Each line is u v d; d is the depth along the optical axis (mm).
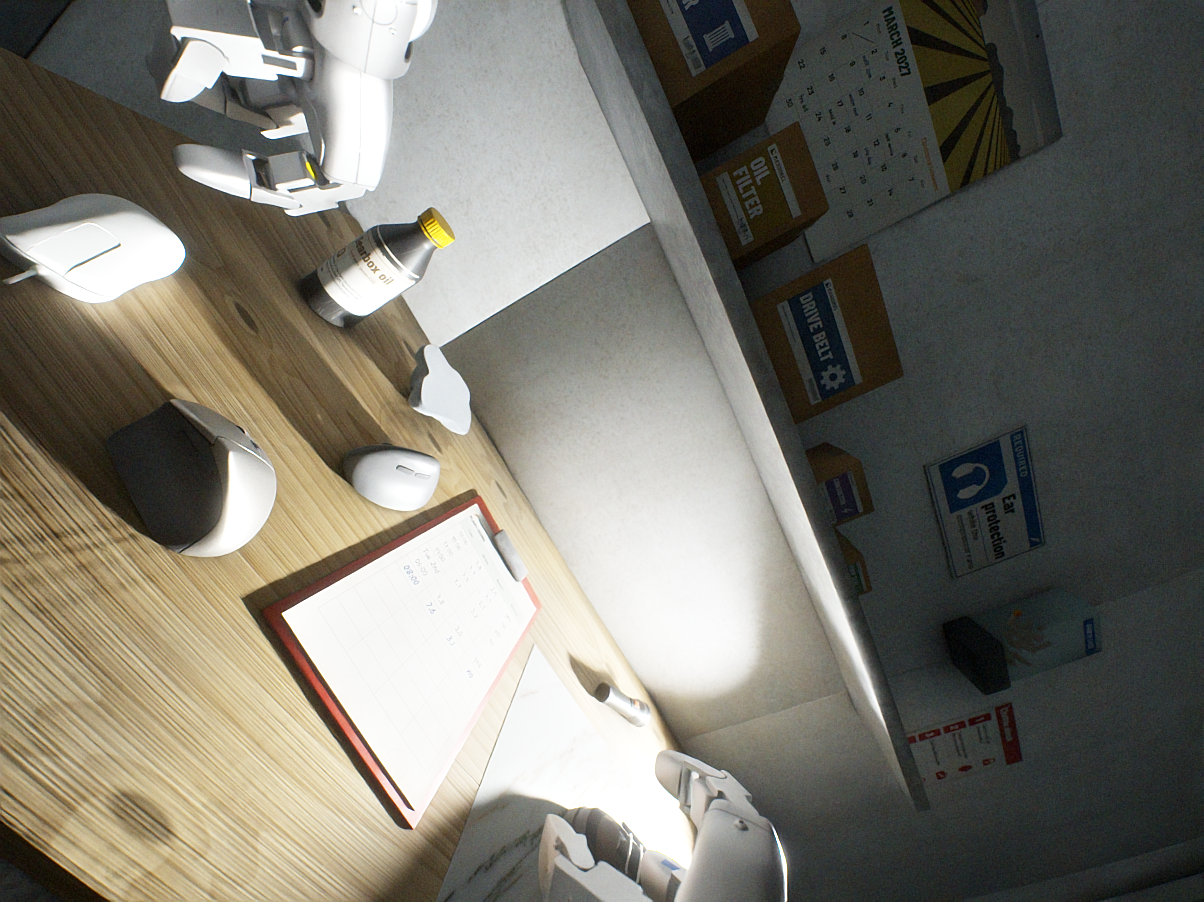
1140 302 554
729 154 536
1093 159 503
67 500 191
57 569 177
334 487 351
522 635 514
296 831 217
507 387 665
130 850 159
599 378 649
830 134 517
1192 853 959
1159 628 732
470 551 489
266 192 219
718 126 444
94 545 193
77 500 194
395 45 168
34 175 229
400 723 304
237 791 202
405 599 363
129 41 532
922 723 848
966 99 492
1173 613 719
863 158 522
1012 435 628
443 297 624
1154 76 467
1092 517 668
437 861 283
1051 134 495
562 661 585
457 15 504
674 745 864
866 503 524
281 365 353
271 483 264
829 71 494
